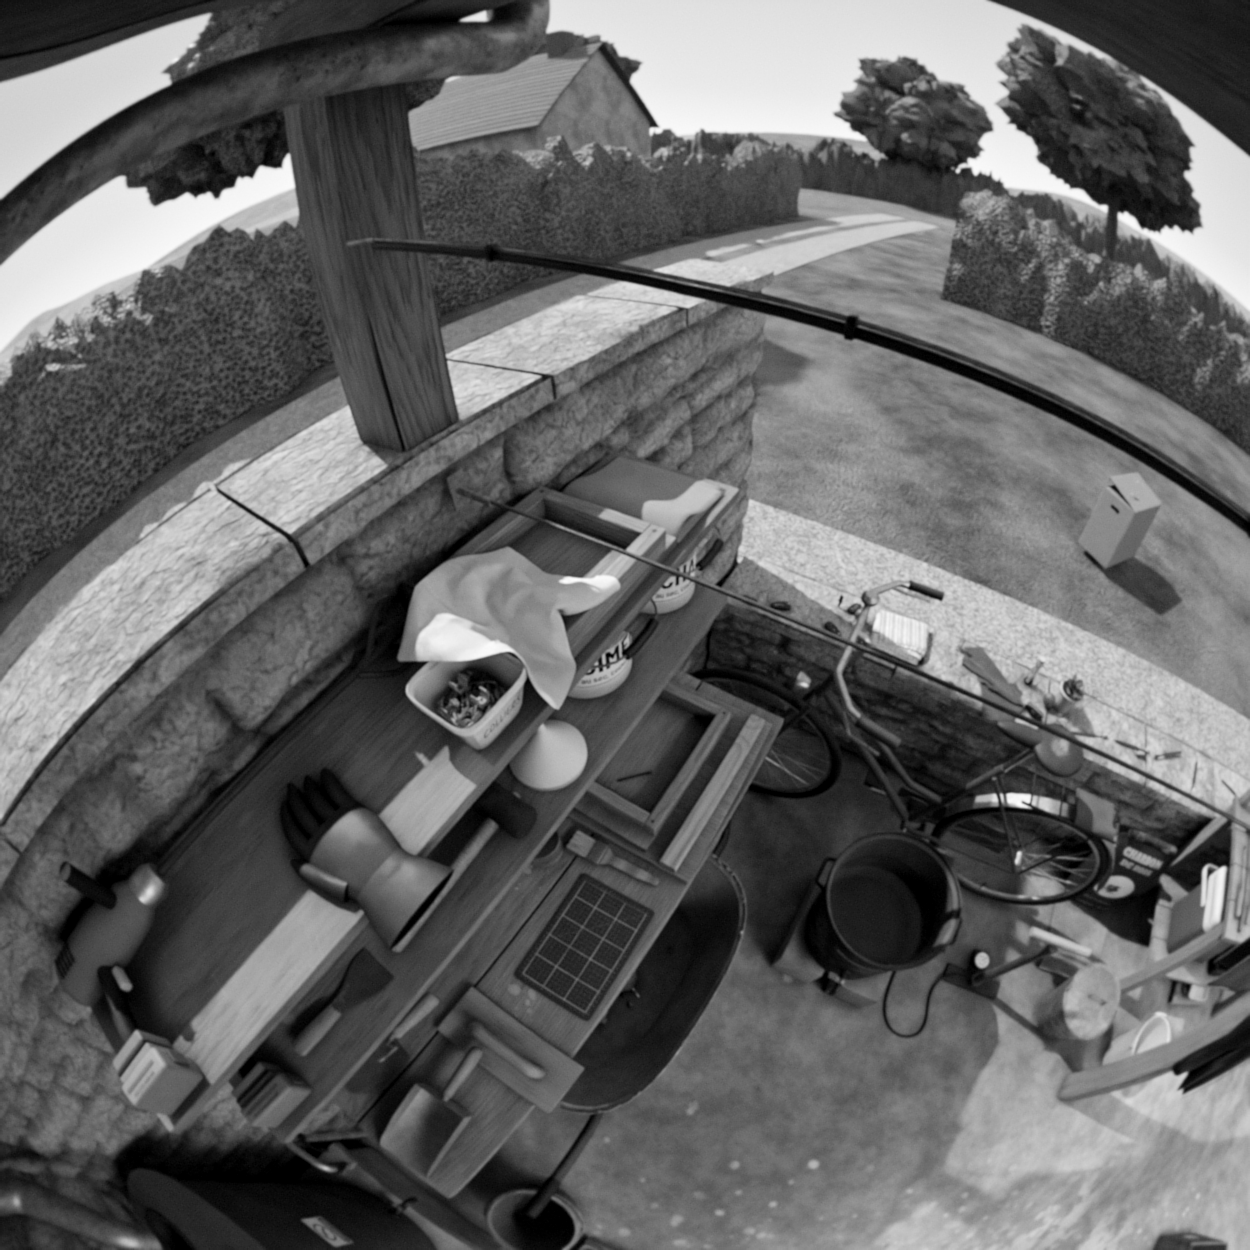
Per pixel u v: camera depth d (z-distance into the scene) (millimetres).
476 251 418
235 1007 420
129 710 469
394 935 485
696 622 1179
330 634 727
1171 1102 644
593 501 984
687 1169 1210
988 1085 1236
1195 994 1035
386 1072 819
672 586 1147
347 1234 559
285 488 699
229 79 206
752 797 2181
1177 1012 1076
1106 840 1178
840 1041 1482
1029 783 1775
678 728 1351
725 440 1727
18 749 382
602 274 374
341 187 467
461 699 672
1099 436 247
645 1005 1399
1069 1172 722
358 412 728
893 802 1727
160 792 537
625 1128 1329
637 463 1096
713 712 1325
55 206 148
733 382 1552
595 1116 1094
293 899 521
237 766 643
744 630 2181
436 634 679
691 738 1329
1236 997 760
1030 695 1725
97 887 392
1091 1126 878
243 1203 426
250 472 750
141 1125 423
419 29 309
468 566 784
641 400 1192
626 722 1013
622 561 807
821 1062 1438
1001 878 1808
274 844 567
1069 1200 546
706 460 1651
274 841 570
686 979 1413
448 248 431
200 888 516
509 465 946
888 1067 1384
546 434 964
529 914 1076
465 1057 815
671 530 913
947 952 1644
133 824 508
